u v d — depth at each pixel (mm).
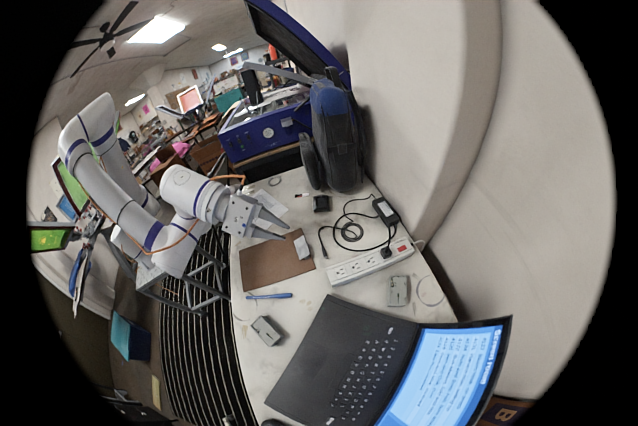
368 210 582
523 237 197
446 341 184
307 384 240
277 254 518
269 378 262
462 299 441
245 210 342
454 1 64
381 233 514
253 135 750
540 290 117
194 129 2762
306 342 319
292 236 556
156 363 546
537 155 133
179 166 314
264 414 175
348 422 148
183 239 336
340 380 240
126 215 228
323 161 572
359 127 494
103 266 999
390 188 551
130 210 241
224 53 5747
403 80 287
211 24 1894
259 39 5579
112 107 194
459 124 221
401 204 508
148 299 1044
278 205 666
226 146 739
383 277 421
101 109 149
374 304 376
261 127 735
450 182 345
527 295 157
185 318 952
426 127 290
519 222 209
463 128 229
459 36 109
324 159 552
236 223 345
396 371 231
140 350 506
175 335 820
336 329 334
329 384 236
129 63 1028
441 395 94
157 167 1544
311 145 573
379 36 267
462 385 80
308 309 394
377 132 504
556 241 96
